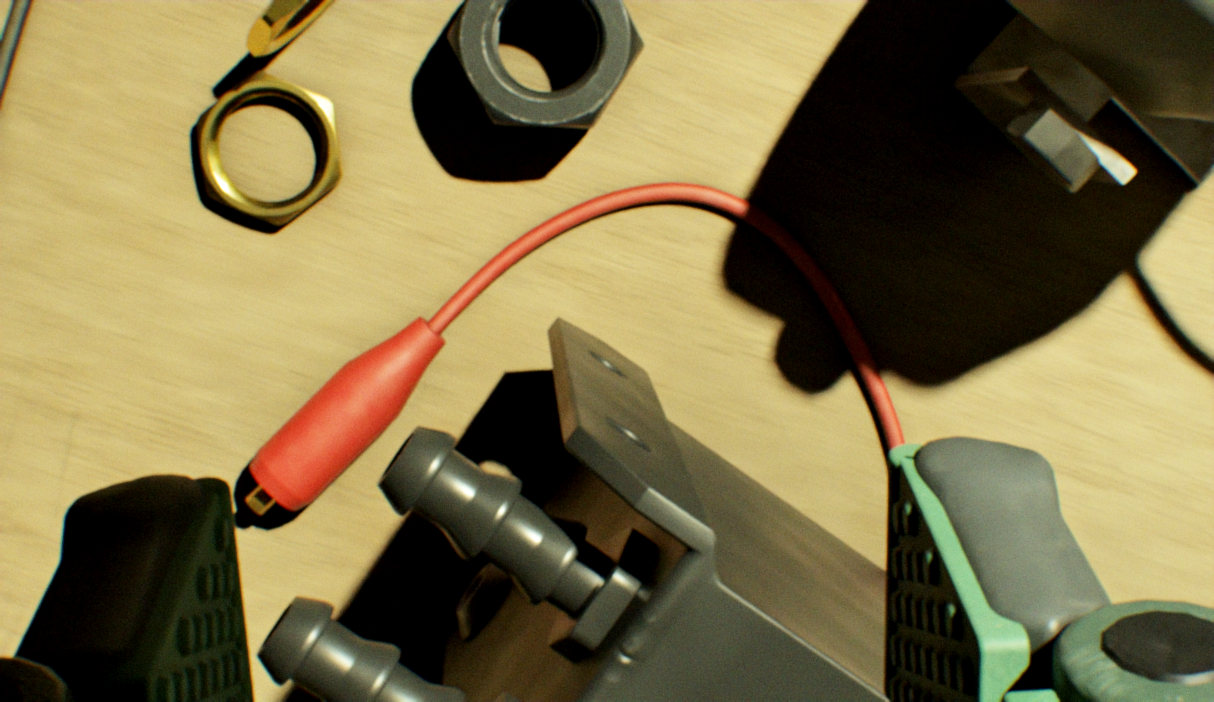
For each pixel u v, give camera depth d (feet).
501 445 1.252
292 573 1.261
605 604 0.873
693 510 0.851
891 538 0.592
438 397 1.249
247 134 1.233
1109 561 1.260
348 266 1.241
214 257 1.241
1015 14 1.213
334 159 1.219
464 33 1.163
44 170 1.235
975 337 1.246
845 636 0.924
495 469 1.254
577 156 1.234
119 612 0.511
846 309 1.237
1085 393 1.249
